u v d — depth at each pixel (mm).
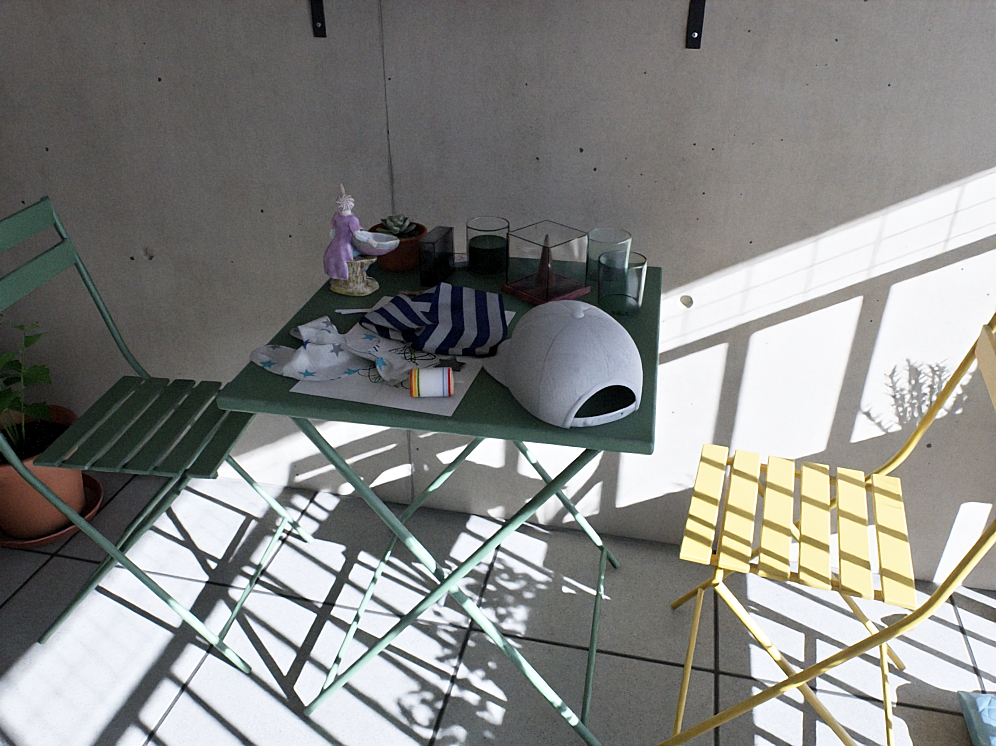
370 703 1517
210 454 1432
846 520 1274
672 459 1785
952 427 1600
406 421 1066
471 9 1417
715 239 1522
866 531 1251
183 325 1908
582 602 1739
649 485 1834
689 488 1813
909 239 1443
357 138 1582
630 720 1484
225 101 1606
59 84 1669
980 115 1321
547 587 1778
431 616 1705
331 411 1083
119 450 1443
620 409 1051
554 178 1533
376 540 1912
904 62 1308
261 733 1461
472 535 1928
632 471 1825
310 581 1795
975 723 1414
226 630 1567
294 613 1712
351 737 1454
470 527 1953
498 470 1910
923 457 1646
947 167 1371
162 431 1496
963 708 1468
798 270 1515
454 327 1230
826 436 1672
